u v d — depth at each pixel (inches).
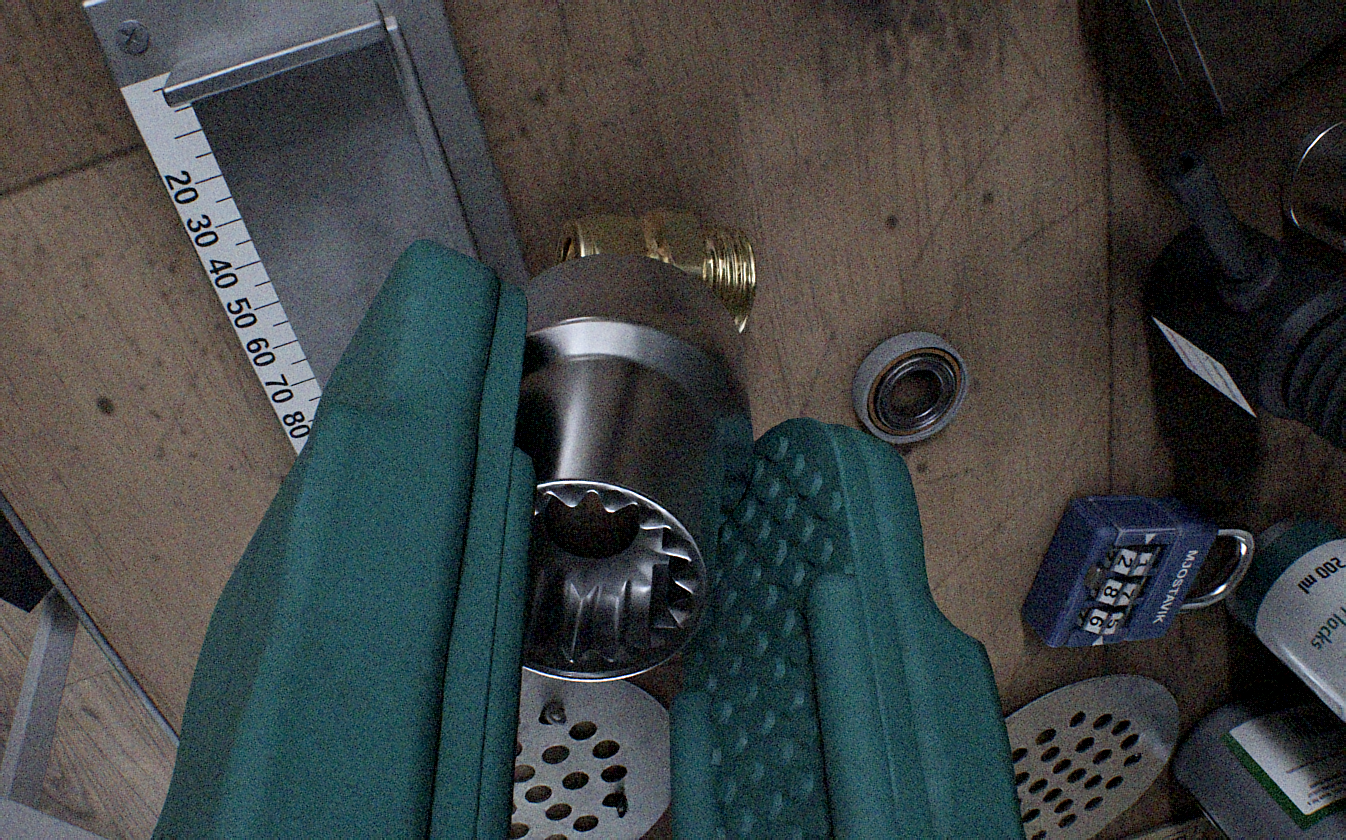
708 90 9.59
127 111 8.29
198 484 10.08
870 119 10.16
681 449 3.92
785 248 10.59
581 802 13.66
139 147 8.45
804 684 3.81
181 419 9.71
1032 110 10.58
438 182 8.61
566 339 4.27
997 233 11.19
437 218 9.16
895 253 10.97
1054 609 13.56
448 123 8.78
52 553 9.99
